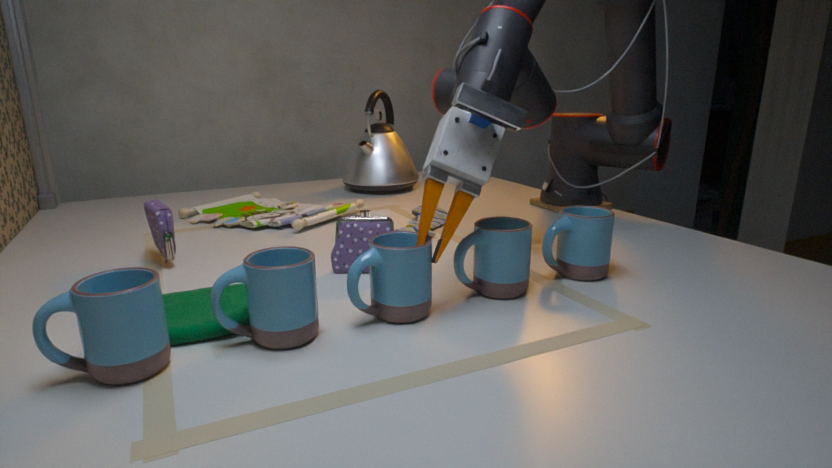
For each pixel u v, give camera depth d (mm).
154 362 552
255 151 1789
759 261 899
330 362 586
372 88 1900
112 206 1369
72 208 1351
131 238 1075
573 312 707
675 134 2580
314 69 1800
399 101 1954
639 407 498
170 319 679
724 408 495
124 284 584
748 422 474
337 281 828
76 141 1570
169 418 488
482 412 493
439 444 450
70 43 1503
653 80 1057
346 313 711
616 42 1018
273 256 652
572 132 1207
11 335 656
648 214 2643
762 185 2443
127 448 448
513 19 702
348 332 656
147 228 1151
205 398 520
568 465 423
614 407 499
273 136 1801
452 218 681
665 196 2661
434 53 1963
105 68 1553
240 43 1685
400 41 1898
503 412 493
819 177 2366
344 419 485
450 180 700
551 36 2151
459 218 683
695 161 2686
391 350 611
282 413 494
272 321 596
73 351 615
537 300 747
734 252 948
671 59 2447
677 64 2470
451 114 676
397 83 1934
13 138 1192
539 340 630
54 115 1531
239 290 784
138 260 938
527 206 1320
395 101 1948
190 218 1234
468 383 542
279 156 1826
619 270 863
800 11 2206
